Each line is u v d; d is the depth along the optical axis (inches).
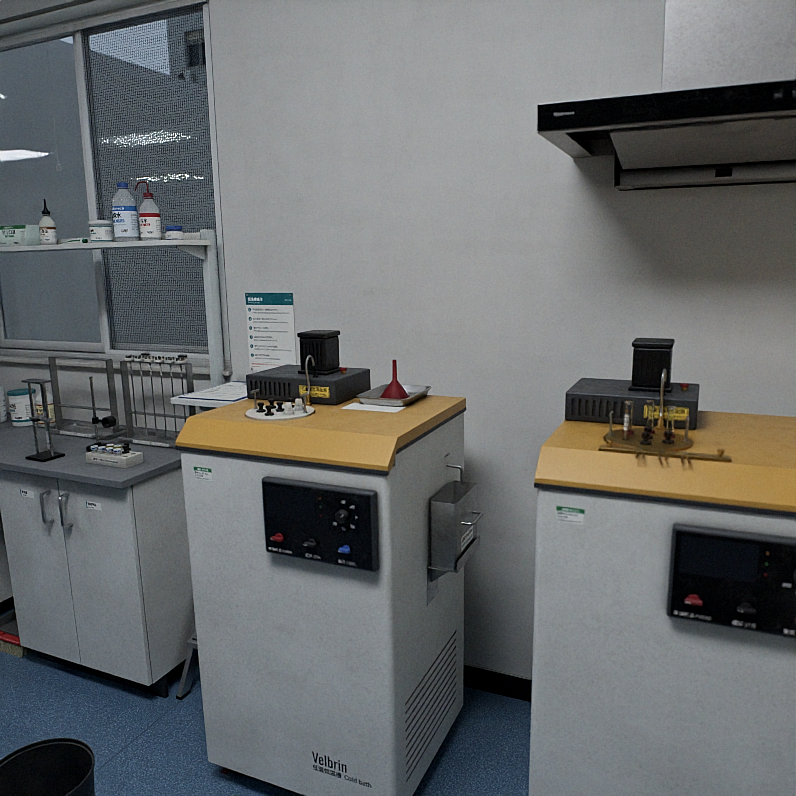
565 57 77.34
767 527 51.53
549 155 80.10
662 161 68.79
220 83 96.24
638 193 76.97
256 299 100.46
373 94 87.42
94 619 95.23
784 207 71.43
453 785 79.49
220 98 96.70
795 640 52.21
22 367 124.30
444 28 82.20
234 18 93.41
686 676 56.22
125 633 93.11
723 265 74.84
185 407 110.11
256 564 70.86
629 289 79.31
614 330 80.87
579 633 59.36
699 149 64.65
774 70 59.70
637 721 58.70
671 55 62.75
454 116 83.75
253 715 75.23
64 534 94.58
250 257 99.67
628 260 78.76
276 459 67.02
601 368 82.32
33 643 102.17
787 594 50.89
